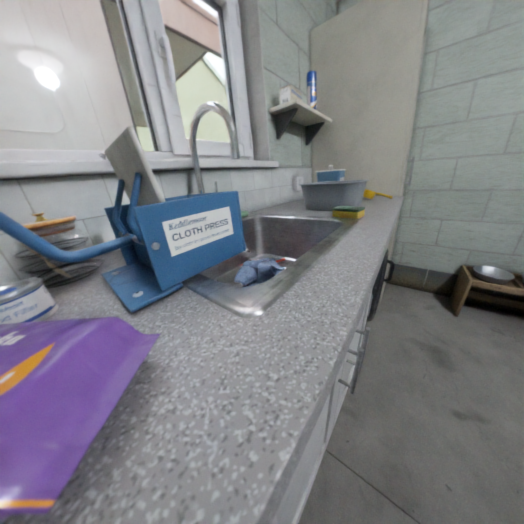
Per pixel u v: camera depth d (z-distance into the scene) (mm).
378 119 1002
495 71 941
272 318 199
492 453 627
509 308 1260
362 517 537
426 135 1227
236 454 96
